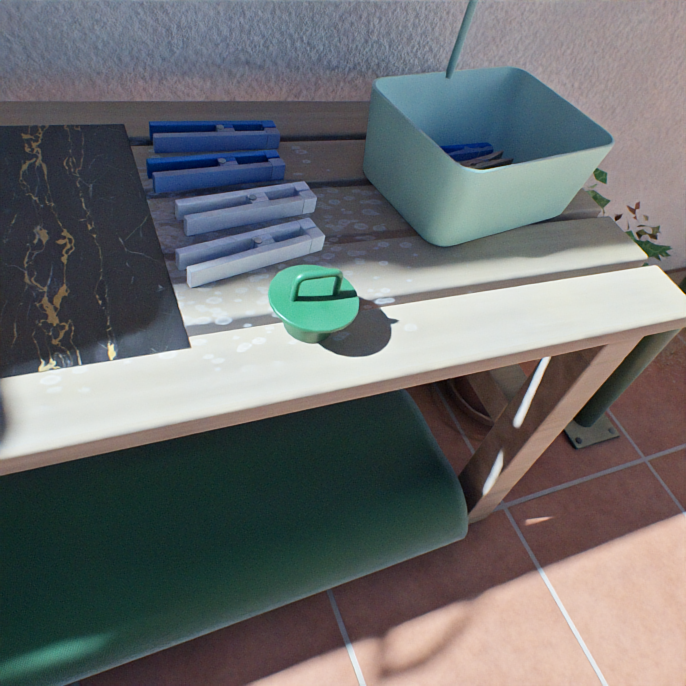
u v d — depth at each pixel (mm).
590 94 891
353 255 514
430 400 1014
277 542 708
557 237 598
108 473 714
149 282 444
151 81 636
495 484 772
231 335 429
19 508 668
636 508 957
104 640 630
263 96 697
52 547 655
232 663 697
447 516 783
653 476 1007
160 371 396
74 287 426
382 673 723
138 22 588
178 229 490
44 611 619
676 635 832
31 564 641
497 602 810
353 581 788
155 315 425
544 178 535
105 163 524
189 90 658
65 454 358
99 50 594
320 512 739
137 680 667
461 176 477
